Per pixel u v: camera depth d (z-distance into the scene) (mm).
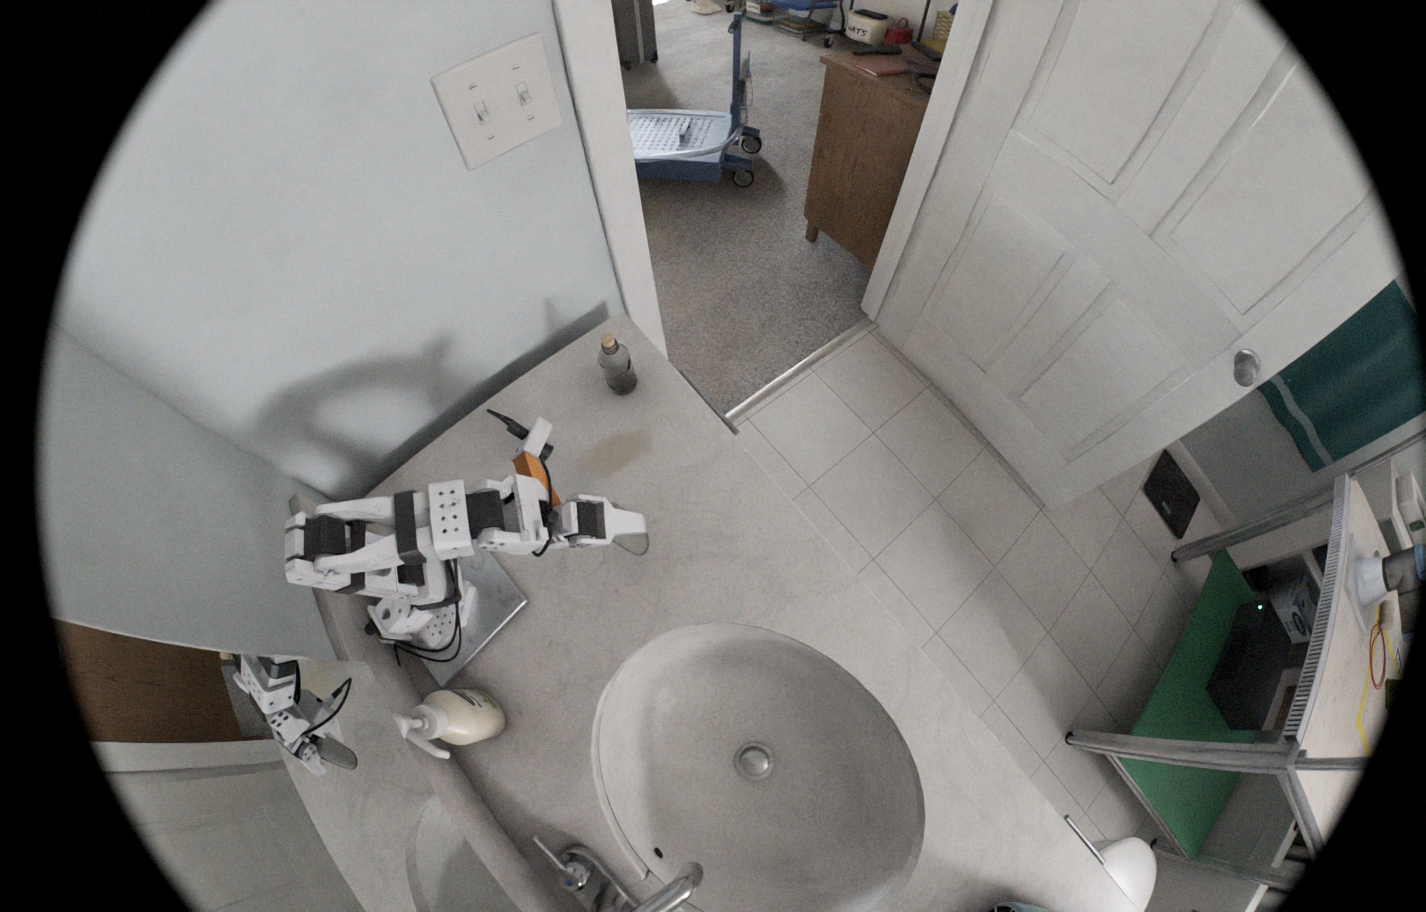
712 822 547
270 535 373
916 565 1385
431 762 384
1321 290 392
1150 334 813
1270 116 317
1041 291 1027
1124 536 1416
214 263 239
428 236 408
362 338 434
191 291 233
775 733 607
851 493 1471
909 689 474
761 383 1615
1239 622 1012
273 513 397
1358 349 588
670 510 550
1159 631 1274
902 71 1117
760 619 505
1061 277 951
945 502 1463
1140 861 636
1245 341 598
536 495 373
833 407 1585
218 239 229
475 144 361
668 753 584
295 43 169
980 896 371
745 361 1648
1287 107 277
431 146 334
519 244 503
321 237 316
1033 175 833
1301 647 978
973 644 1290
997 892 370
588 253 591
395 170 326
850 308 1754
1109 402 1019
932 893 378
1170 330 757
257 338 324
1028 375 1231
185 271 217
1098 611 1315
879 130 1221
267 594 322
